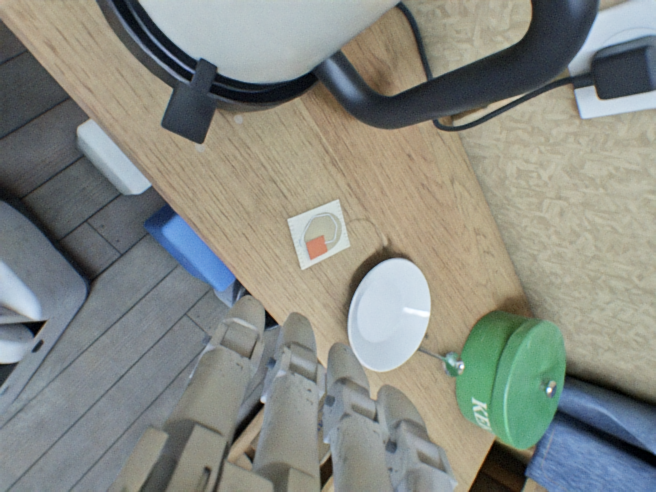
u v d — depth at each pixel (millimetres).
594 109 305
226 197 267
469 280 458
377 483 78
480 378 427
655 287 396
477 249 463
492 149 411
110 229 1045
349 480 78
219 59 209
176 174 246
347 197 333
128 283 1083
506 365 408
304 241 306
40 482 984
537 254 478
